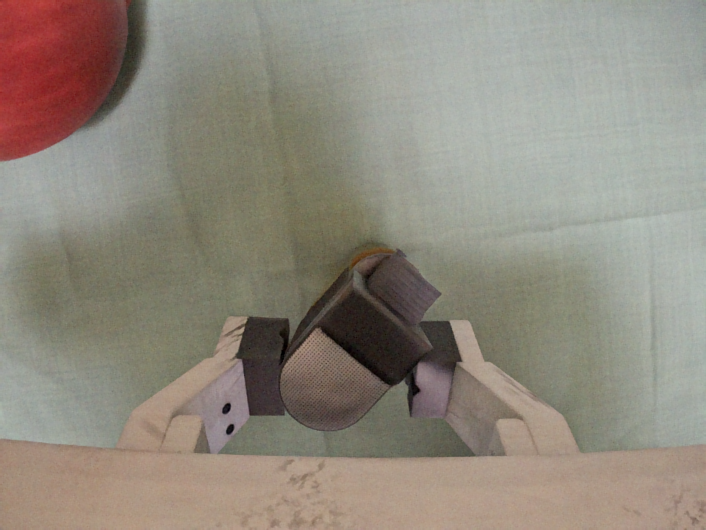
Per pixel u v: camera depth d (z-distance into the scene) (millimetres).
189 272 157
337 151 153
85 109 121
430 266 157
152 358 162
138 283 158
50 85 103
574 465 65
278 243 156
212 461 65
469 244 157
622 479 62
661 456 66
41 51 97
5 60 92
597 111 151
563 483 62
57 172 154
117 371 162
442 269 157
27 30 93
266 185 155
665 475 63
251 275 158
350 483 62
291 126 152
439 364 98
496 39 149
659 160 152
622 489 61
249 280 158
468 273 158
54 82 104
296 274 158
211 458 66
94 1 107
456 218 155
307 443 165
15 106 100
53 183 155
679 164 153
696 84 150
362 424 164
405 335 83
